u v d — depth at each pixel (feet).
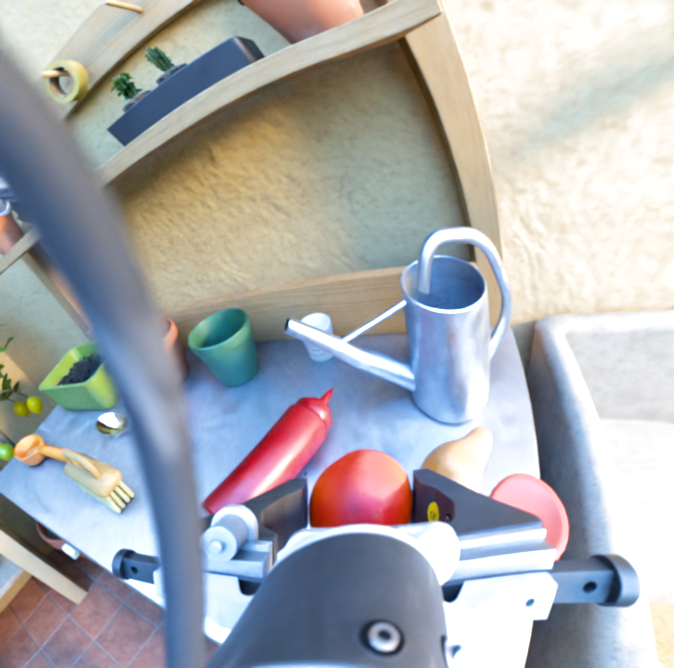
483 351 0.378
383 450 0.768
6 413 5.242
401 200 0.649
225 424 1.418
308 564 0.172
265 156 1.008
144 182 1.553
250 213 1.293
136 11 0.656
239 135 1.008
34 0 0.820
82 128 1.472
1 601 5.407
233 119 0.961
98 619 4.103
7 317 4.104
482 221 0.303
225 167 1.188
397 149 0.501
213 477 1.270
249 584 0.284
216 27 0.605
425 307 0.504
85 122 1.427
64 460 2.047
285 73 0.380
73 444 2.241
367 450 0.373
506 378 0.374
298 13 0.232
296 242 1.227
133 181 1.591
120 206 1.796
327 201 0.953
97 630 3.976
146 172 1.492
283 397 1.260
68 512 1.764
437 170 0.400
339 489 0.366
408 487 0.299
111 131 0.991
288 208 1.127
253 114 0.879
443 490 0.215
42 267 2.554
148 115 0.853
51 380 2.684
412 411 0.732
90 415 2.364
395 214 0.719
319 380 1.159
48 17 0.905
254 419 1.309
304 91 0.627
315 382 1.170
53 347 3.938
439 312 0.457
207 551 0.314
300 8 0.213
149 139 0.811
